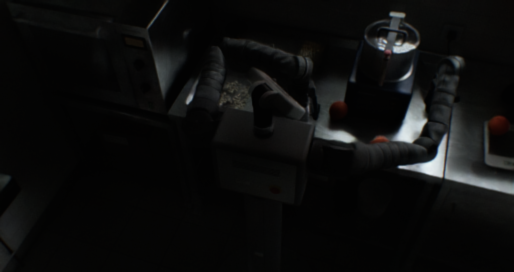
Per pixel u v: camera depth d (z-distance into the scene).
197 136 1.720
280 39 2.579
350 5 2.343
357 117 2.210
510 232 2.161
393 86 2.065
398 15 2.087
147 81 2.236
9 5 2.156
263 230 1.972
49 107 2.725
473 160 2.034
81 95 2.541
